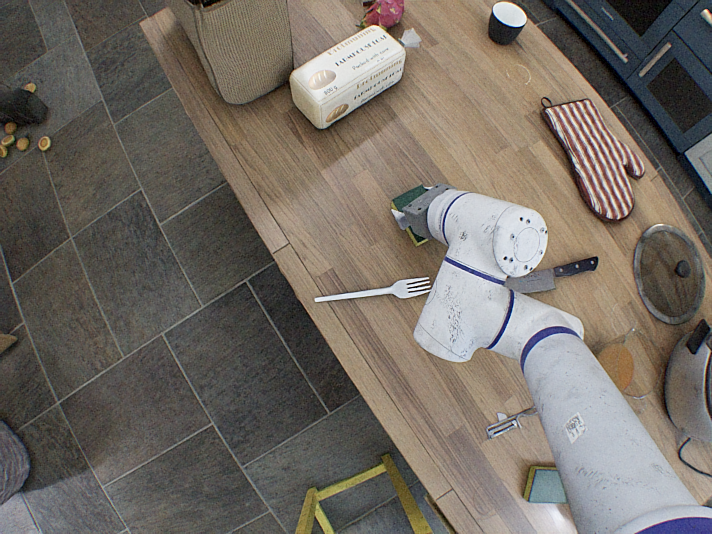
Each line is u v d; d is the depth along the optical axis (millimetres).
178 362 1684
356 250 867
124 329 1701
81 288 1732
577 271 855
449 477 771
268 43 772
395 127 932
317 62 834
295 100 895
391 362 820
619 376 757
